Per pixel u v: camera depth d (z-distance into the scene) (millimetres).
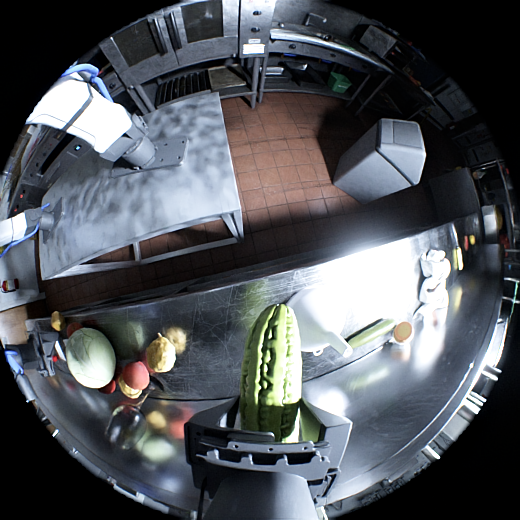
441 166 1381
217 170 281
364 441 113
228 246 1210
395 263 337
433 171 1354
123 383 251
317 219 1246
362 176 923
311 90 989
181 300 307
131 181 268
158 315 305
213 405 301
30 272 744
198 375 316
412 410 112
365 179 932
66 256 257
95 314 291
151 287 1181
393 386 200
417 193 1323
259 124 1176
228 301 313
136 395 256
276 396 117
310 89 988
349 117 1225
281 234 1230
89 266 539
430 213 1353
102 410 189
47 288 1039
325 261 324
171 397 314
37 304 809
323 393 277
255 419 108
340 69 861
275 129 1188
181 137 262
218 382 320
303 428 98
